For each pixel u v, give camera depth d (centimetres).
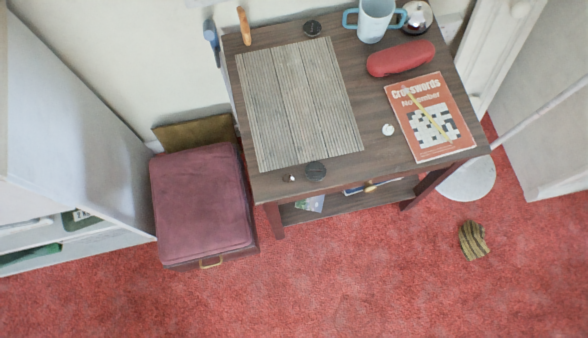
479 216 145.7
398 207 147.0
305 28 96.9
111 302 137.0
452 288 137.5
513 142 147.7
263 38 97.3
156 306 136.4
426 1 100.4
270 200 83.7
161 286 138.5
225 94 128.4
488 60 126.5
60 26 88.0
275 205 94.3
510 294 136.7
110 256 142.1
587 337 132.4
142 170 133.9
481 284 137.8
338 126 88.9
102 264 141.2
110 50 98.3
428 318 134.3
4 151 65.8
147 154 143.2
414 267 139.8
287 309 135.5
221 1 87.1
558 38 116.7
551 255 140.9
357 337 132.5
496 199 147.7
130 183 120.4
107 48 97.5
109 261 141.5
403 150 87.1
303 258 141.1
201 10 92.6
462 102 90.9
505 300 136.1
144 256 141.9
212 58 109.8
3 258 132.3
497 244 142.3
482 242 137.8
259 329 133.6
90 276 139.9
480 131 88.4
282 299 136.6
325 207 125.8
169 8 90.0
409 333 132.9
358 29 94.8
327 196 127.0
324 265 140.2
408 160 86.3
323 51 95.5
